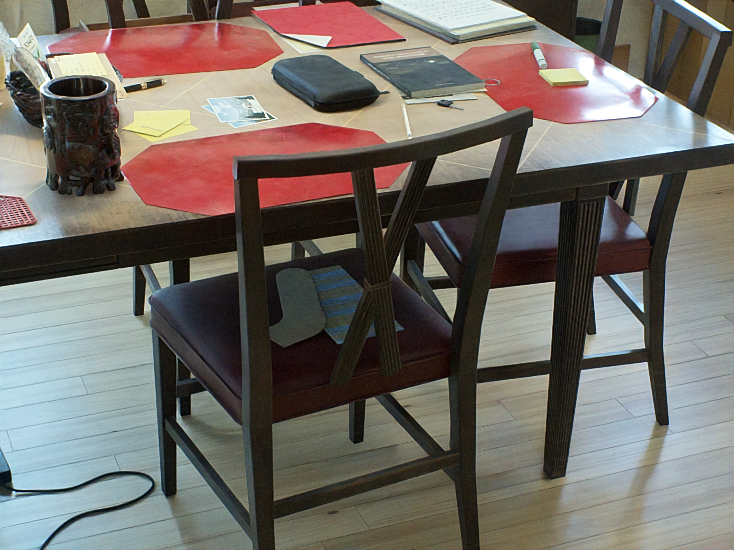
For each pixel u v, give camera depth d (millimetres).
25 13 4113
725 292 3563
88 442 2881
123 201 2153
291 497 2312
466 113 2544
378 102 2585
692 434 2966
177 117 2478
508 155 2176
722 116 4669
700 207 4043
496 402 3061
